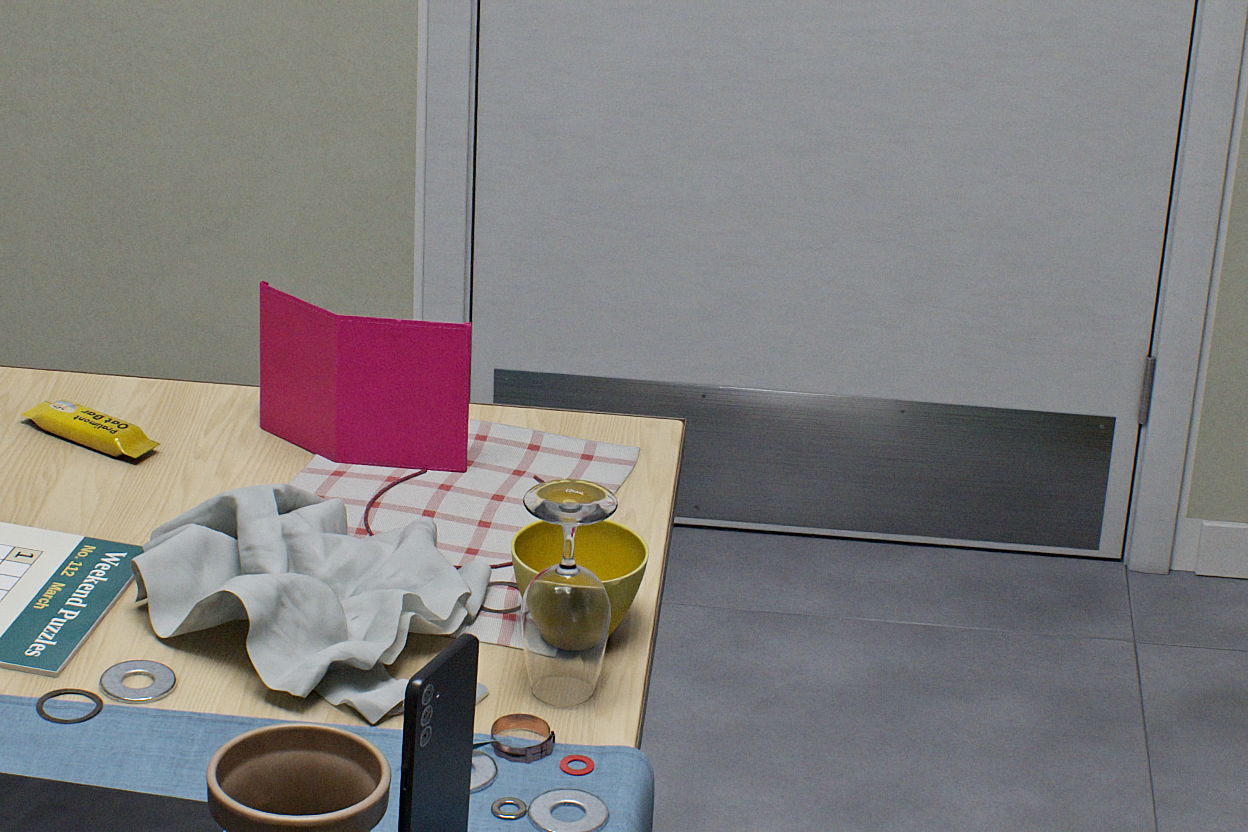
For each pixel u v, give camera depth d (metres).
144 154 3.790
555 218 3.782
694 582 3.841
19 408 2.578
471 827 2.060
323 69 3.720
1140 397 3.813
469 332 2.455
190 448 2.528
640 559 2.276
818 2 3.629
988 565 3.909
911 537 3.933
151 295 3.875
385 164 3.768
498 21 3.675
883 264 3.770
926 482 3.895
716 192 3.748
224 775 1.952
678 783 3.439
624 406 3.886
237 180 3.795
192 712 2.171
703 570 3.868
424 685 1.911
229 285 3.859
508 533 2.422
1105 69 3.634
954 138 3.689
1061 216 3.721
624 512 2.462
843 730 3.550
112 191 3.816
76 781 2.088
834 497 3.916
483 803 2.086
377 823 1.923
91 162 3.802
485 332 3.859
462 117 3.720
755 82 3.680
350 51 3.706
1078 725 3.580
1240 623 3.806
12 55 3.748
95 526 2.405
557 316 3.840
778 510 3.931
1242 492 3.860
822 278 3.785
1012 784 3.464
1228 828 3.405
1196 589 3.877
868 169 3.717
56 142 3.794
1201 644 3.757
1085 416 3.834
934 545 3.949
